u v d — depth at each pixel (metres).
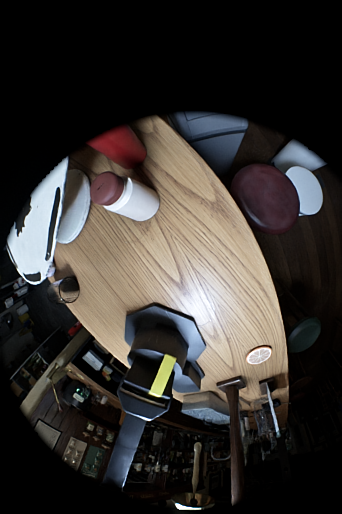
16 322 1.758
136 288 0.249
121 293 0.257
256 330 0.282
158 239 0.198
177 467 1.153
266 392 0.439
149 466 0.833
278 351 0.318
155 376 0.222
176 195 0.156
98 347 1.273
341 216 0.649
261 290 0.231
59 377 0.663
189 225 0.183
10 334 1.615
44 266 0.109
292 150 0.302
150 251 0.209
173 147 0.104
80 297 0.272
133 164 0.112
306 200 0.379
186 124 0.194
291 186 0.279
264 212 0.369
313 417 3.515
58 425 0.557
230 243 0.193
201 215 0.173
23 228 0.071
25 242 0.084
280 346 0.307
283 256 1.090
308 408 4.088
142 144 0.087
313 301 1.300
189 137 0.261
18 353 1.800
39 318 2.057
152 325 0.276
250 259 0.203
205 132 0.238
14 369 1.462
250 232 0.179
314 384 2.710
